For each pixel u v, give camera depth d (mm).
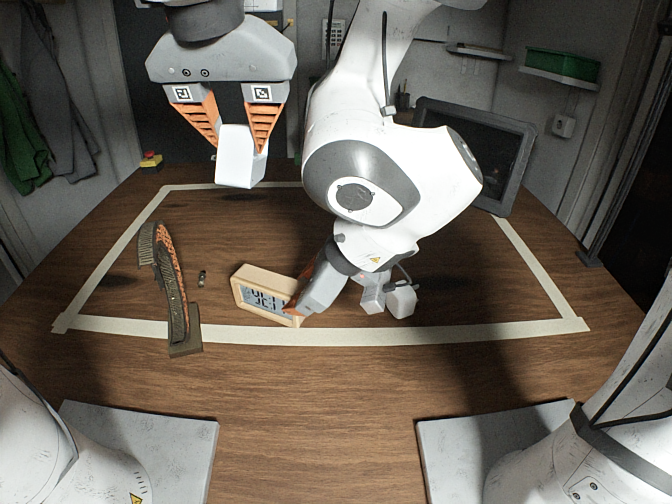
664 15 652
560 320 566
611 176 1029
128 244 753
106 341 508
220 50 225
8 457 145
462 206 306
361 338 545
